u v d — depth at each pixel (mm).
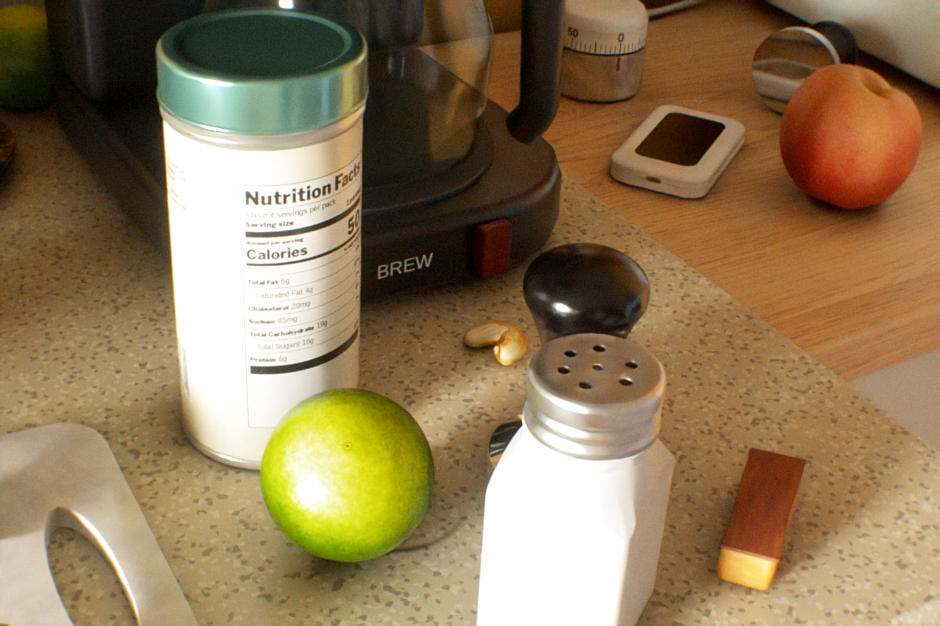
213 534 490
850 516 514
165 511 499
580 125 917
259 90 442
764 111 952
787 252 790
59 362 572
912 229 821
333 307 498
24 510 481
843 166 801
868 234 812
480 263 618
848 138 795
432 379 575
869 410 571
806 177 820
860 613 471
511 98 948
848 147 796
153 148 651
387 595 468
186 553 481
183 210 477
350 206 486
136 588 453
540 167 652
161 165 637
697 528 505
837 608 473
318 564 480
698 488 524
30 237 656
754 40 1063
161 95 463
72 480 496
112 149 659
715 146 866
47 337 587
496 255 622
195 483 513
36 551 464
